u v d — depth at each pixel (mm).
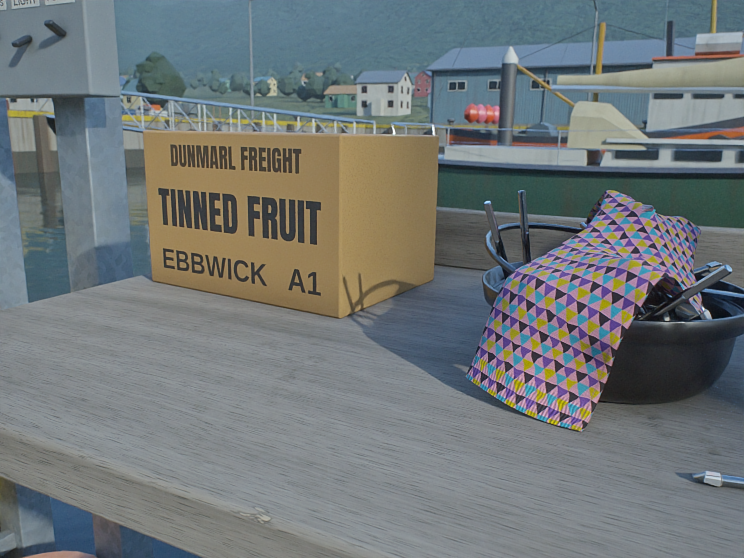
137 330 582
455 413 420
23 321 603
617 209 474
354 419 409
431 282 788
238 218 672
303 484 333
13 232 1338
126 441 375
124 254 1170
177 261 736
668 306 385
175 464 350
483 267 858
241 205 667
